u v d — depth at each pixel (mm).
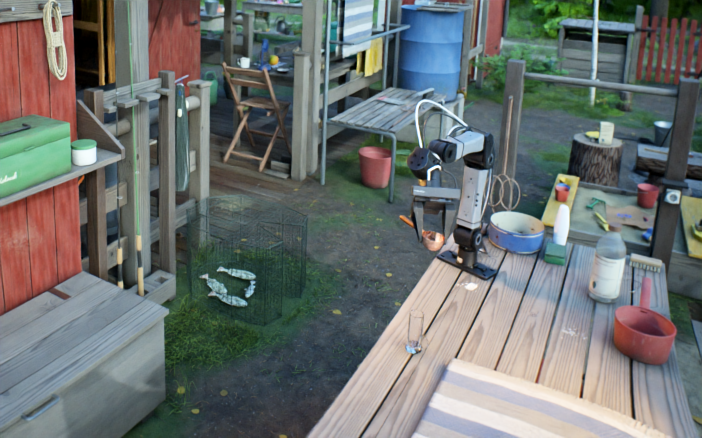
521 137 6046
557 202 3830
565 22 8464
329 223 4096
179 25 6306
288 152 5482
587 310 1713
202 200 3442
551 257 1990
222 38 9737
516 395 1363
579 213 3774
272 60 5557
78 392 1972
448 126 5633
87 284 2483
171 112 3007
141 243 3206
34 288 2421
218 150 5511
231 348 2802
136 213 2898
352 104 7217
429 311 1732
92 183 2645
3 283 2290
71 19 2437
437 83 5643
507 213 2227
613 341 1564
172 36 6265
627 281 1862
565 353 1522
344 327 2976
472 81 8203
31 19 2277
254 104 5271
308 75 4711
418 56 5656
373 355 1538
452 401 1352
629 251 3318
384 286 3344
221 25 11598
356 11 4887
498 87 7529
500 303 1767
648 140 5928
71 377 1926
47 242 2456
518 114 3438
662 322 1532
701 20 16512
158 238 3402
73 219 2563
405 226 4080
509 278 1906
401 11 5846
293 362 2716
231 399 2476
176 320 3012
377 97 5319
